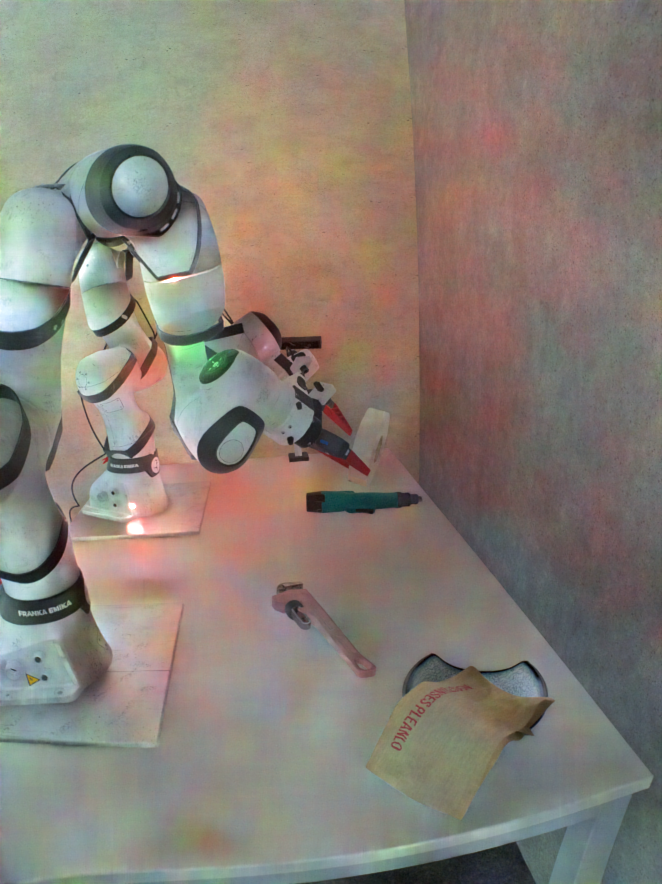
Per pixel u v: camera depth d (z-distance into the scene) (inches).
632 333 26.61
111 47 52.10
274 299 63.68
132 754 20.86
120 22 51.39
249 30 54.02
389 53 57.05
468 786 17.76
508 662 26.73
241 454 31.08
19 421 20.72
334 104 58.17
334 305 64.89
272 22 54.10
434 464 65.29
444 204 53.31
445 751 18.74
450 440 58.89
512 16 32.44
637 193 24.08
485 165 42.18
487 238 44.14
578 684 24.15
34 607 23.10
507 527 45.33
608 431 29.85
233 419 30.09
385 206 62.48
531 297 37.86
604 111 25.18
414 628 30.62
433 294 60.27
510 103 35.70
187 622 31.80
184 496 52.08
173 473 60.28
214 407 30.05
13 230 19.19
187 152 57.39
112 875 15.01
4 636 23.07
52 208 19.84
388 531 43.85
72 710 22.85
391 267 64.60
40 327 20.51
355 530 44.33
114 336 45.45
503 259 41.65
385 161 60.95
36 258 19.81
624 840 26.28
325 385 35.52
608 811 18.45
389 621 31.49
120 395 43.55
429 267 60.64
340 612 32.71
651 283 24.37
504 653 27.53
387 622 31.40
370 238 63.30
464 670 23.82
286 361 45.15
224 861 15.75
